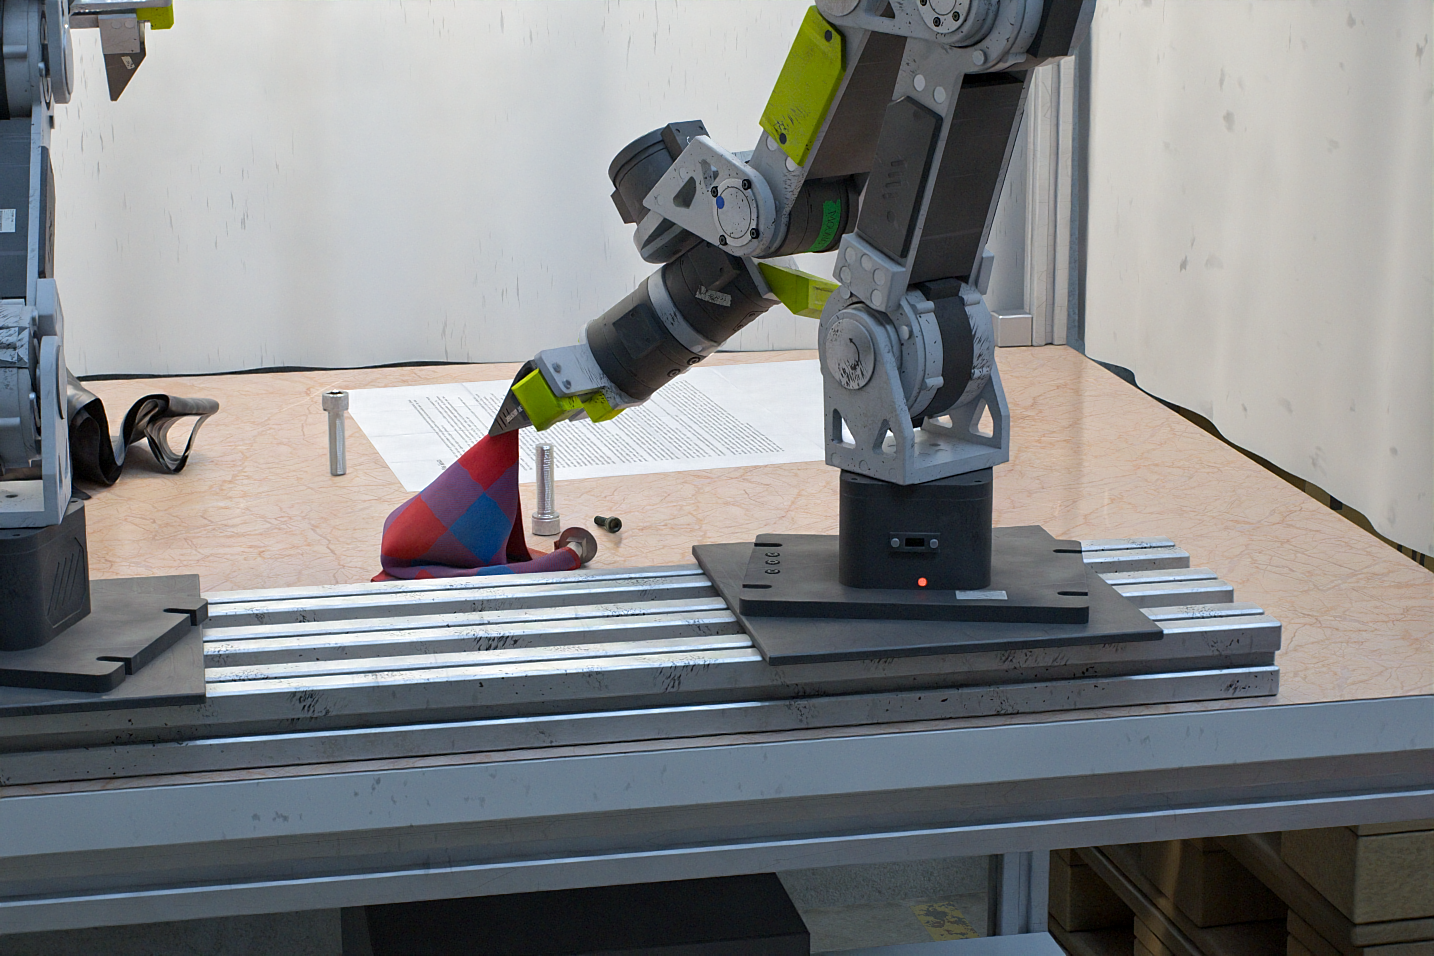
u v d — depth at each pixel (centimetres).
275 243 221.8
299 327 223.5
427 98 220.8
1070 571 146.3
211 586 163.6
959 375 142.3
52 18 142.8
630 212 157.3
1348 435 179.8
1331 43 177.5
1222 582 149.4
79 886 133.9
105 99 216.3
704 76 224.5
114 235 219.0
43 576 134.3
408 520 163.9
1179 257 206.6
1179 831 143.9
